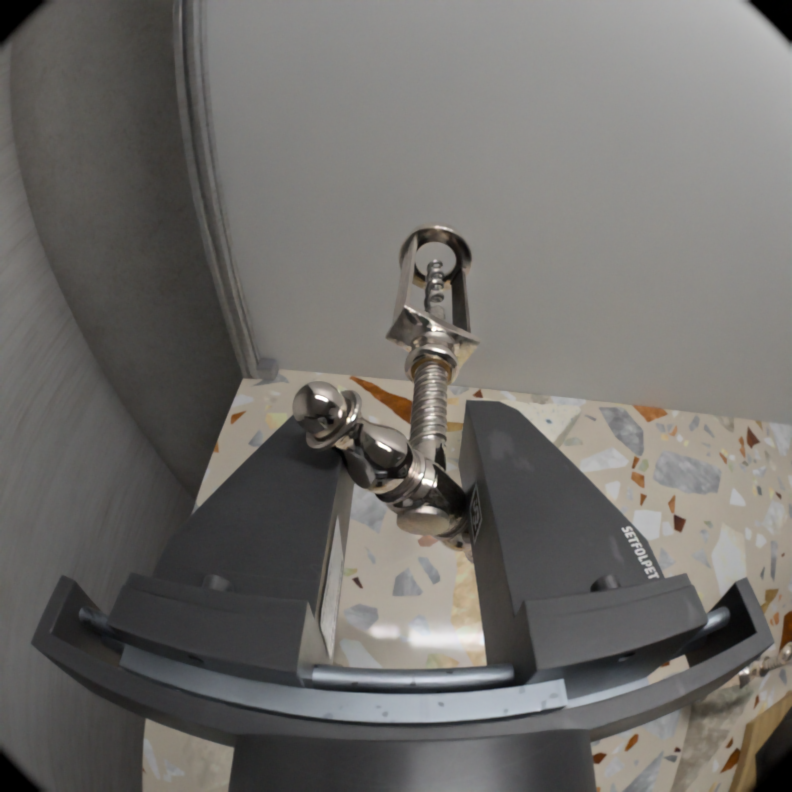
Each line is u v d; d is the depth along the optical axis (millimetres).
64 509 571
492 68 200
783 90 105
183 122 220
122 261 488
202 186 271
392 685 53
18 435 450
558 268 322
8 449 422
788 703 137
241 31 178
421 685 53
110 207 414
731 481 371
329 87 221
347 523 106
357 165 272
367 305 378
